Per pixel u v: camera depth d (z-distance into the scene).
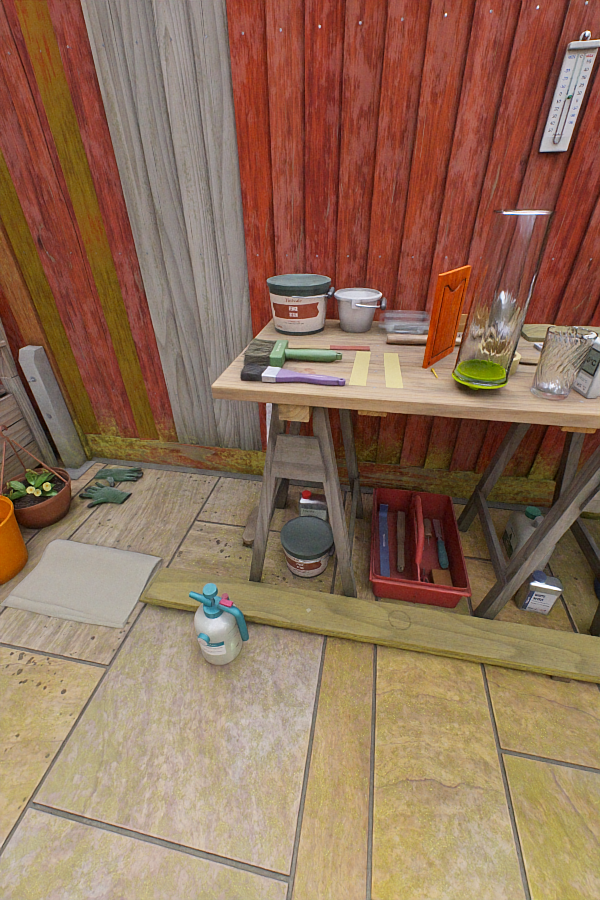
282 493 1.584
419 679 1.058
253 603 1.202
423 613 1.171
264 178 1.163
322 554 1.276
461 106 0.986
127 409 1.756
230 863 0.776
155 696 1.031
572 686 1.039
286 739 0.946
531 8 0.877
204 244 1.297
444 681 1.053
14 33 1.087
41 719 0.990
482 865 0.766
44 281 1.486
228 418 1.673
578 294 1.168
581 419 0.718
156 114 1.125
